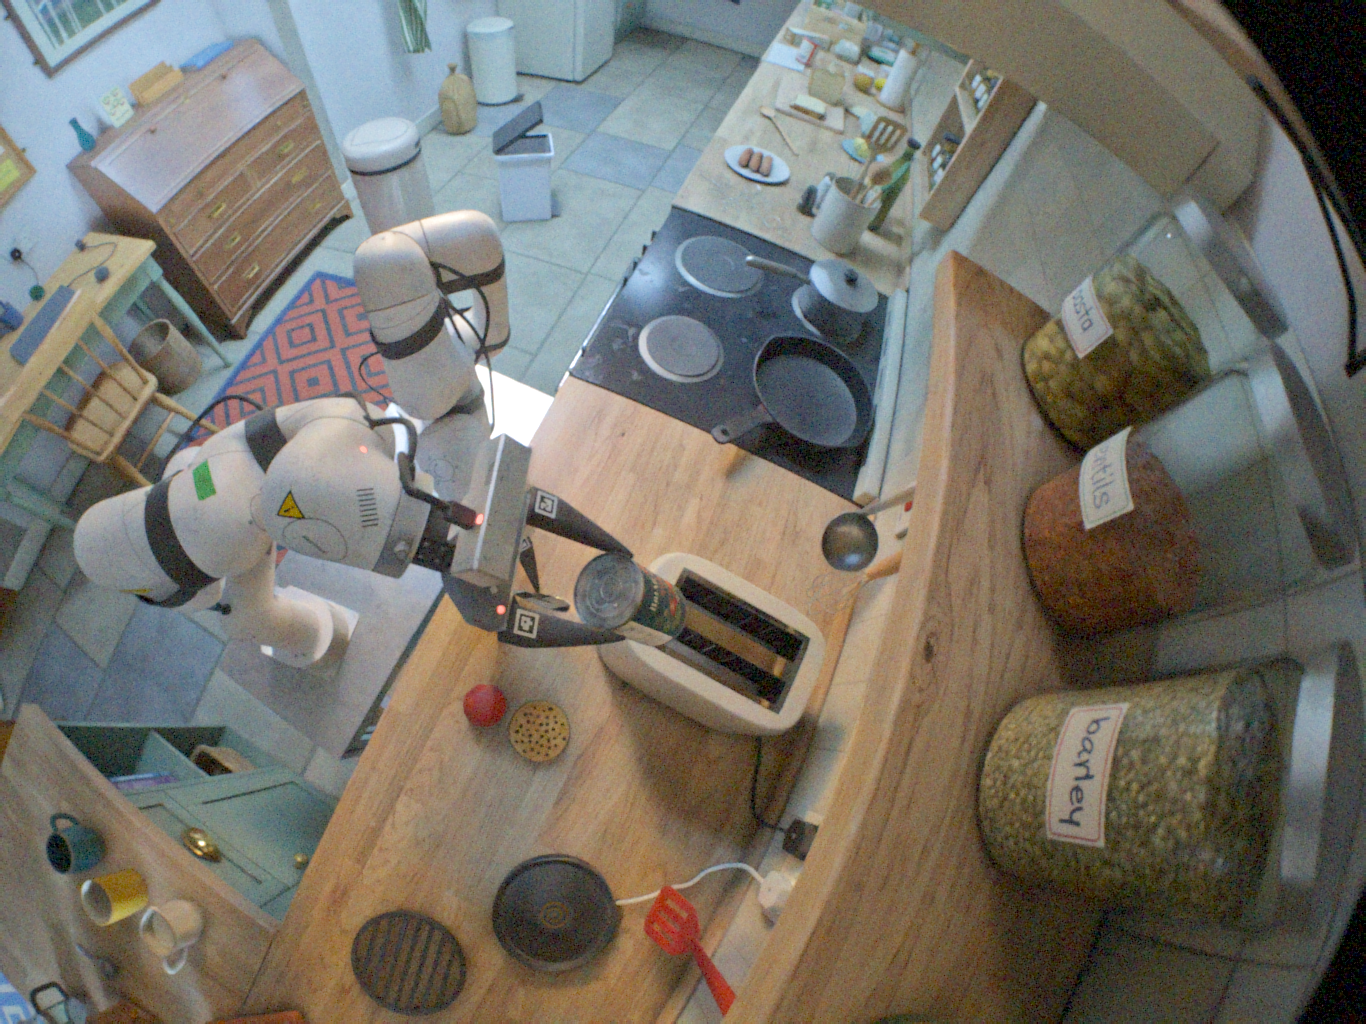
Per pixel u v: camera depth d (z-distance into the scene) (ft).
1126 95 0.448
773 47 4.494
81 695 5.342
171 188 4.363
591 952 2.034
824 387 2.859
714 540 2.630
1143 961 0.382
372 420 1.079
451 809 2.291
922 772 0.635
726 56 9.480
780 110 3.877
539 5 7.098
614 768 2.332
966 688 0.666
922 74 3.682
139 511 1.009
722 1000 1.250
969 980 0.528
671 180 7.617
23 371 3.164
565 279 6.893
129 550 1.019
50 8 2.174
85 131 3.507
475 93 7.585
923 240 2.890
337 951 2.083
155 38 3.629
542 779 2.325
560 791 2.308
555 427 2.828
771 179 3.458
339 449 0.991
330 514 0.950
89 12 2.621
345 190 7.363
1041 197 1.408
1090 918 0.525
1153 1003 0.310
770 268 2.808
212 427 6.001
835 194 2.862
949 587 0.712
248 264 6.127
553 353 6.506
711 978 1.395
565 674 2.460
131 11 3.057
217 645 5.521
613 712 2.405
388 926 2.078
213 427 6.018
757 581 2.565
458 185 7.640
